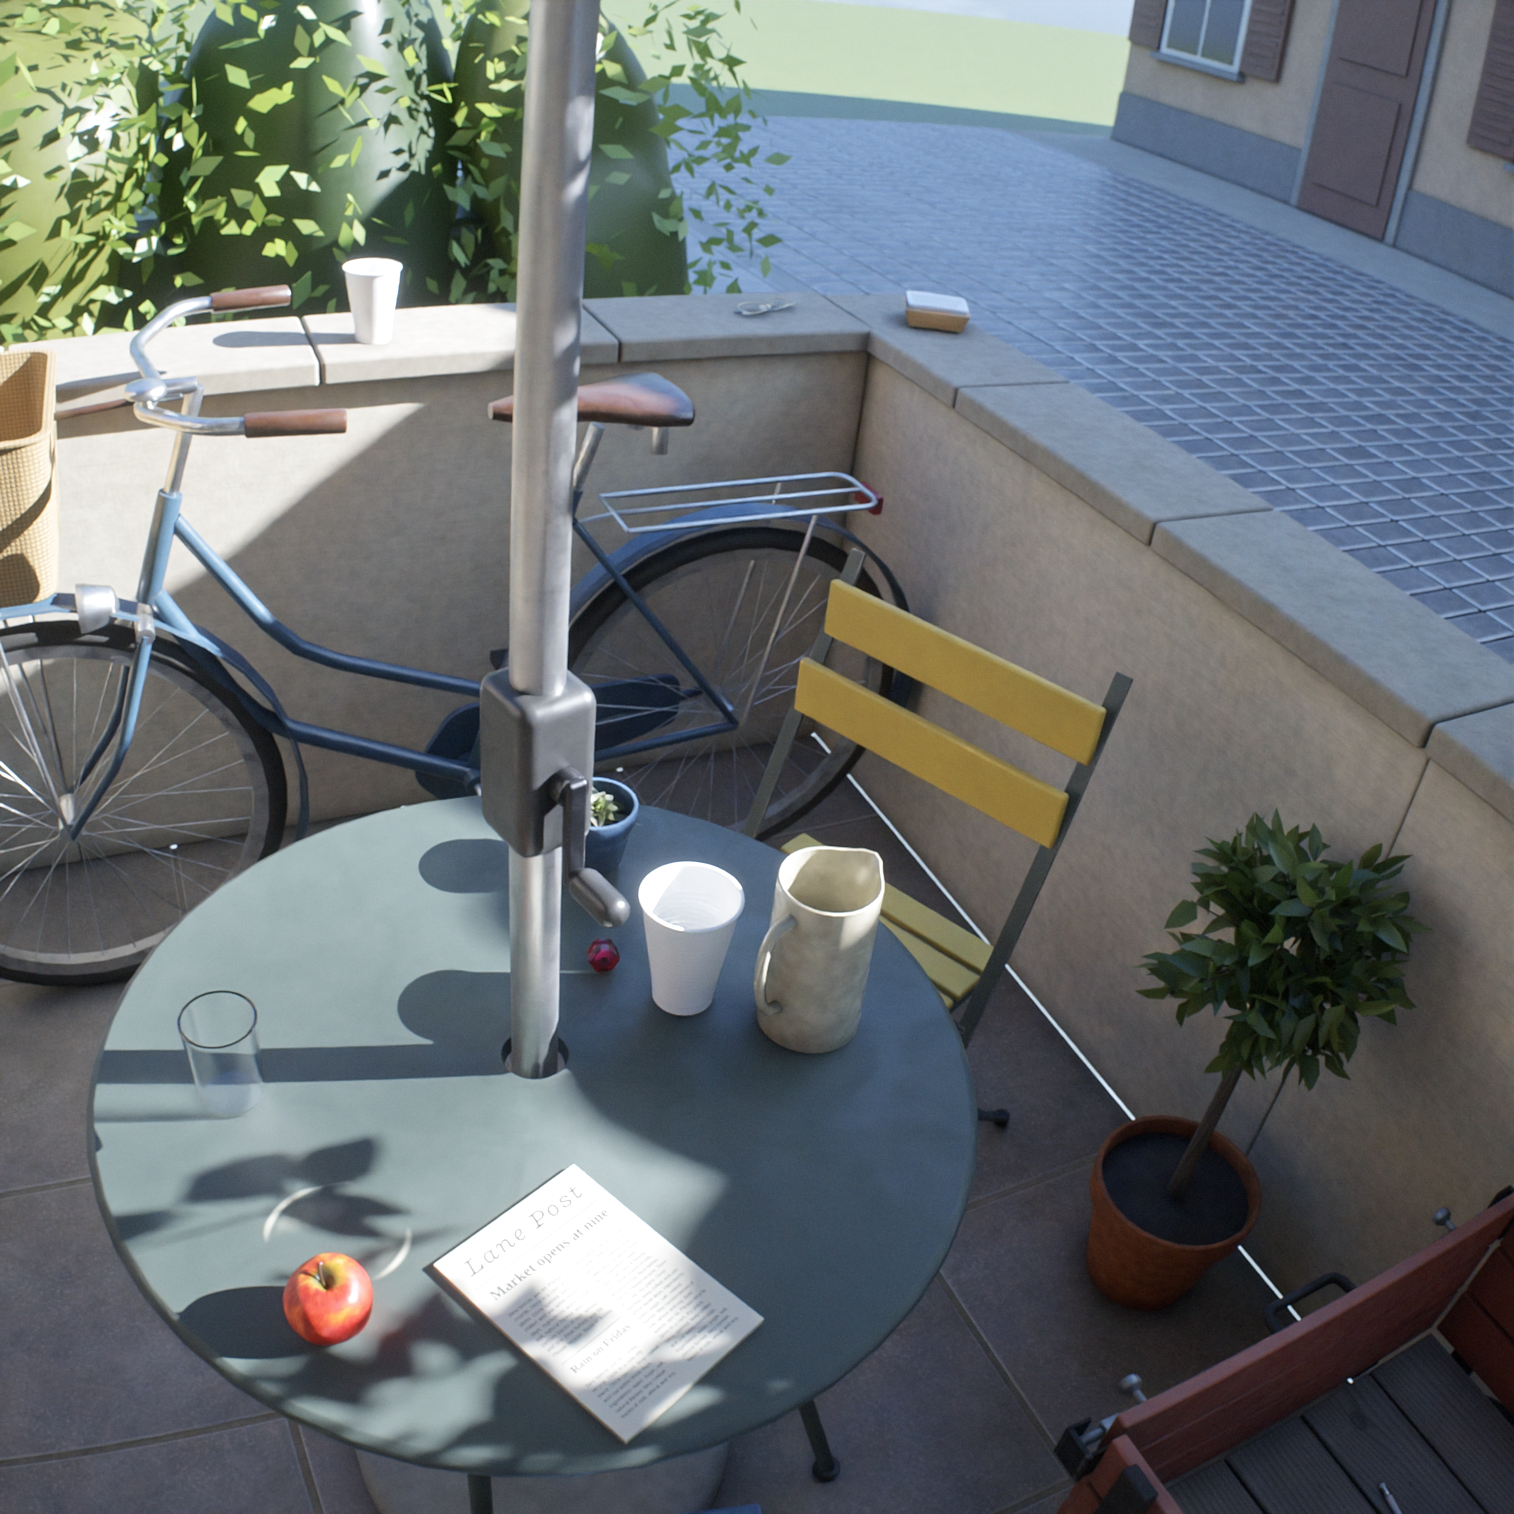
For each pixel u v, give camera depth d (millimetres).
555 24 739
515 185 3285
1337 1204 1720
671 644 2222
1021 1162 2036
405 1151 1092
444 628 2461
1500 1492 1196
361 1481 1476
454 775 2212
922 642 1718
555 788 993
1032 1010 2329
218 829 2466
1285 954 1486
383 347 2156
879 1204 1100
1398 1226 1617
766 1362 961
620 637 2641
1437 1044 1541
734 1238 1057
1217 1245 1674
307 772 2489
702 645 2736
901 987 1328
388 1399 895
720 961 1242
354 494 2251
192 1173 1038
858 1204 1098
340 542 2284
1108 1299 1825
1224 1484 1227
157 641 1871
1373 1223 1659
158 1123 1075
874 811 2781
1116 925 2112
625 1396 918
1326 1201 1739
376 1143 1095
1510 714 1509
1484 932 1462
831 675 1784
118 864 2378
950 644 1689
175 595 2197
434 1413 891
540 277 819
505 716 975
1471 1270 1326
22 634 1765
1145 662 1967
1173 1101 2030
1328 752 1661
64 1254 1675
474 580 2437
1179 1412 1085
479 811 1495
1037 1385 1697
